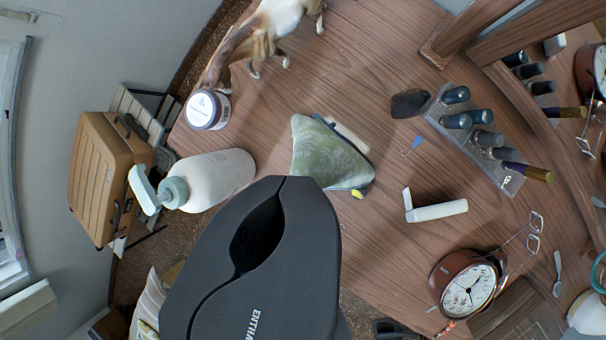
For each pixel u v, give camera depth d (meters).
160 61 0.948
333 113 0.326
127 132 0.680
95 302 1.498
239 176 0.296
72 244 0.954
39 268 0.681
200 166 0.228
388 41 0.294
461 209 0.253
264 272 0.077
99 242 0.680
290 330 0.059
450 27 0.200
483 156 0.284
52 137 0.575
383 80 0.306
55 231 0.771
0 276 0.389
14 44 0.246
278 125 0.341
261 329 0.059
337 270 0.077
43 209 0.645
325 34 0.306
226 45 0.185
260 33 0.203
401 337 1.202
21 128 0.403
